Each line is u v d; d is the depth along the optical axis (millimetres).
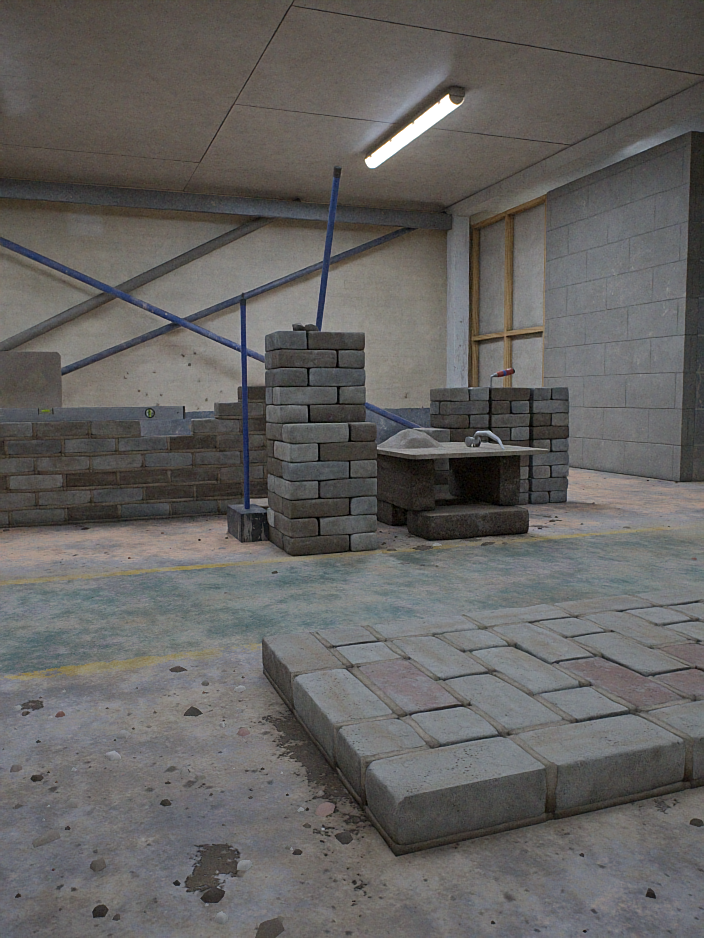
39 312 6087
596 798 1025
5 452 3283
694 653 1422
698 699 1214
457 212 6809
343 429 2692
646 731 1096
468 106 4540
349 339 2781
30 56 3831
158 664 1605
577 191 5613
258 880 886
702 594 1836
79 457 3385
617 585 2232
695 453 4818
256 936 793
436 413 3803
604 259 5367
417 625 1610
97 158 5473
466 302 6984
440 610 1989
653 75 4115
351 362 2788
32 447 3317
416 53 3827
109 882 885
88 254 6173
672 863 912
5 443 3280
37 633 1823
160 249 6358
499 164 5689
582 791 1016
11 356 4044
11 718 1340
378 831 982
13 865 919
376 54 3835
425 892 862
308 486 2666
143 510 3499
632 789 1045
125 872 903
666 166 4789
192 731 1282
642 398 5072
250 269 6625
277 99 4408
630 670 1337
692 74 4106
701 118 4778
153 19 3468
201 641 1753
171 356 6464
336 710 1178
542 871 898
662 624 1617
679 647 1456
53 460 3350
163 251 6367
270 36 3642
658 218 4871
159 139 5085
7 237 5963
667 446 4879
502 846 949
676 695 1226
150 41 3681
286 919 820
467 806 957
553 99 4442
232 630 1834
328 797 1068
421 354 7244
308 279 6808
